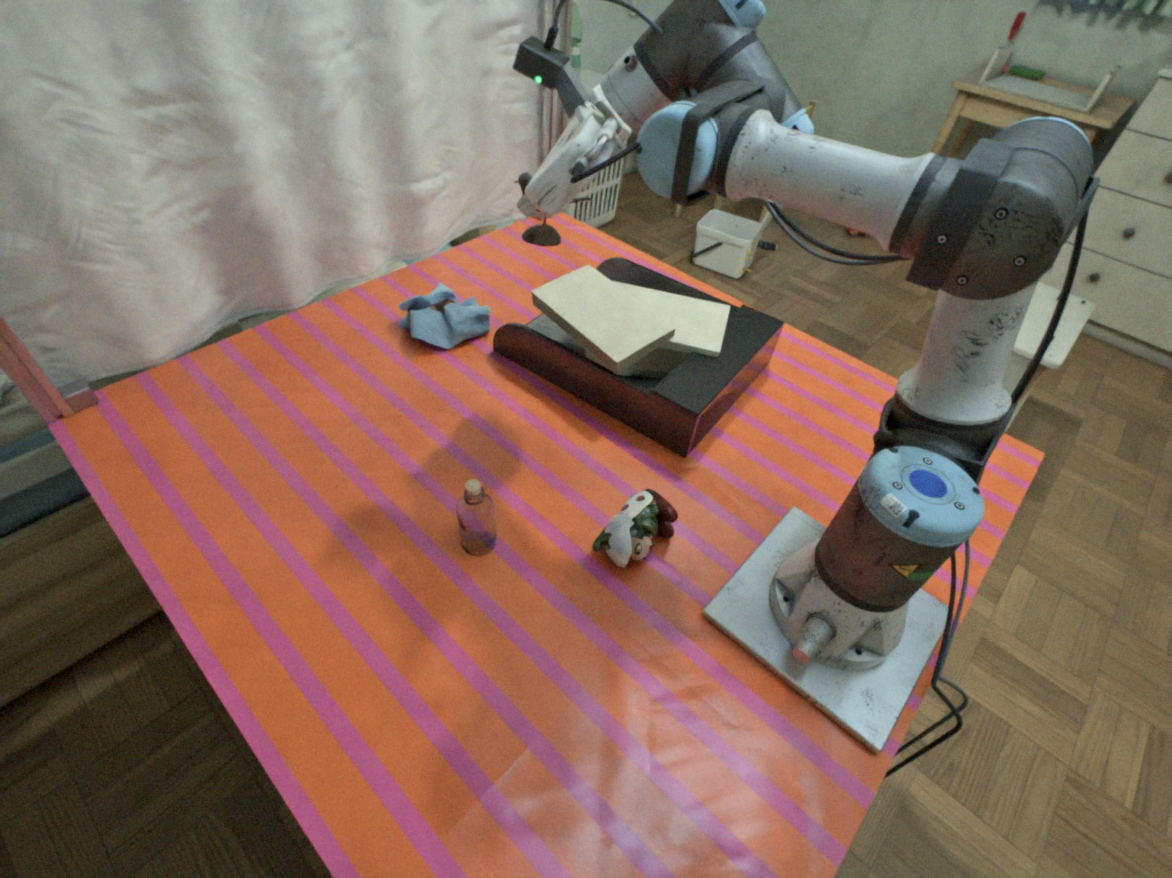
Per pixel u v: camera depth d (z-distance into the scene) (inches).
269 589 23.52
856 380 35.41
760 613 23.74
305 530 25.54
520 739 20.28
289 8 28.26
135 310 30.09
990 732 51.31
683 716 21.17
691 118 15.91
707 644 23.13
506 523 26.50
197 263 32.10
